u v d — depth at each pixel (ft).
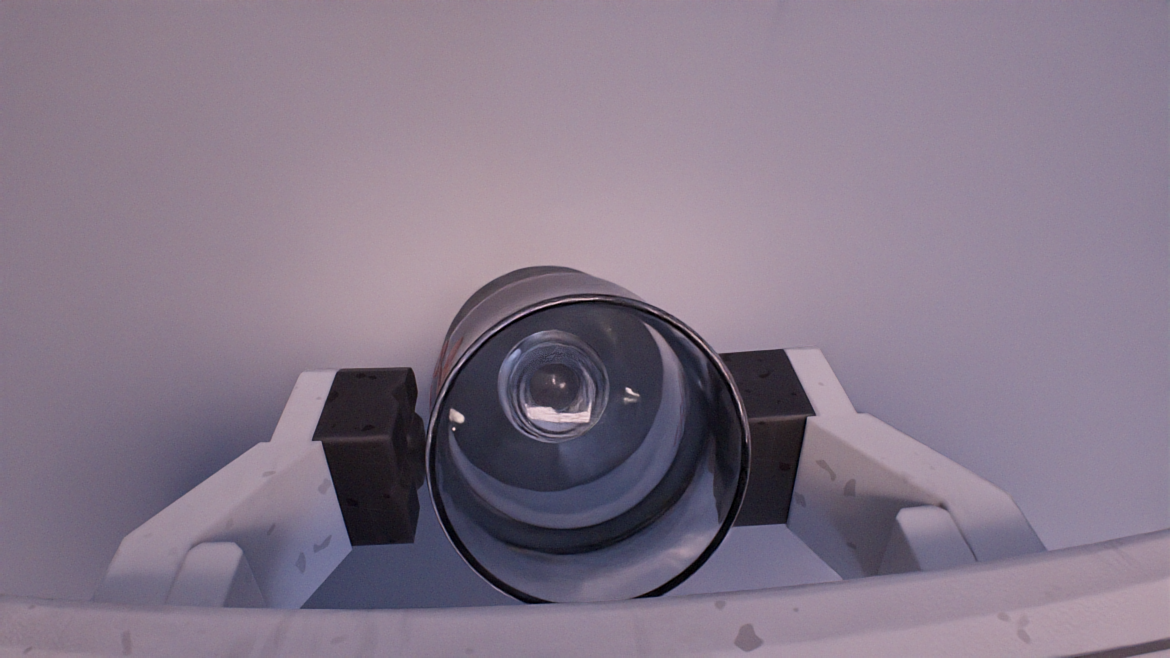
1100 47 0.615
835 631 0.165
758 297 0.592
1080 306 0.620
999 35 0.604
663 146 0.581
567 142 0.575
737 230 0.588
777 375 0.305
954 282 0.607
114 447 0.551
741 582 0.599
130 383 0.551
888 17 0.594
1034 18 0.607
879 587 0.178
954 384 0.610
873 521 0.264
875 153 0.597
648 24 0.577
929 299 0.605
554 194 0.575
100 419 0.549
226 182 0.553
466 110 0.567
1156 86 0.622
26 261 0.539
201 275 0.553
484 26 0.566
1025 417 0.618
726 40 0.583
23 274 0.539
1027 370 0.616
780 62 0.587
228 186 0.553
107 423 0.550
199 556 0.220
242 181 0.554
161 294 0.551
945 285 0.606
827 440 0.274
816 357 0.315
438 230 0.568
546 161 0.574
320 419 0.288
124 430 0.551
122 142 0.544
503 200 0.572
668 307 0.586
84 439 0.548
